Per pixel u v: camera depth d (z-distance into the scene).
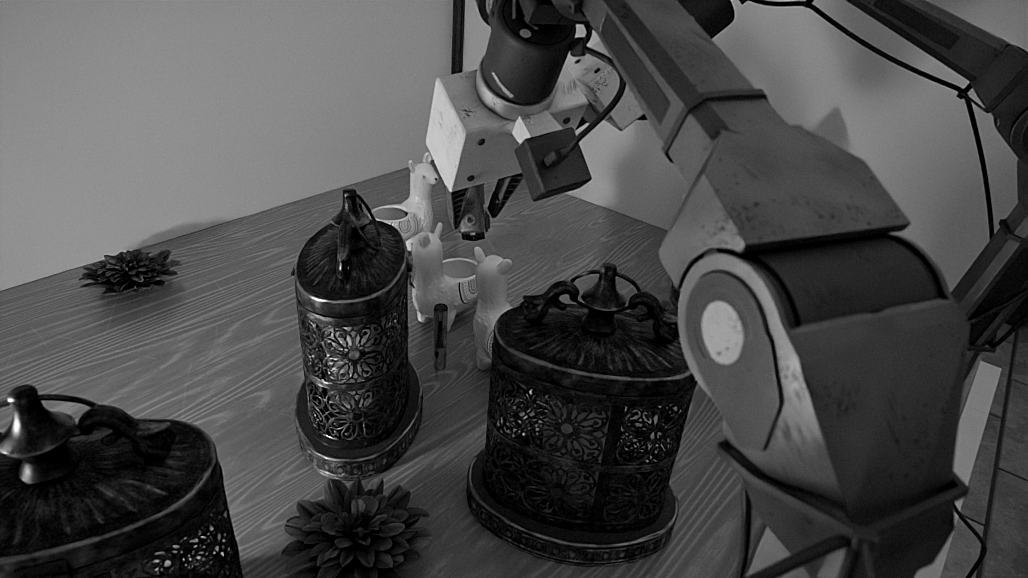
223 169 1.235
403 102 1.516
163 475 0.437
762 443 0.231
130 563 0.417
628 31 0.311
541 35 0.437
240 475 0.739
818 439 0.217
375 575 0.607
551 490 0.647
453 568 0.656
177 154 1.157
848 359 0.219
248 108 1.228
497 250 1.257
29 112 0.964
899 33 0.554
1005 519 1.901
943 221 1.058
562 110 0.509
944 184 1.039
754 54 1.154
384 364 0.782
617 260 1.256
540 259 1.237
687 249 0.259
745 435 0.238
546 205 1.461
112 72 1.029
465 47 1.566
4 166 0.965
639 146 1.363
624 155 1.393
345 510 0.652
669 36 0.304
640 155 1.369
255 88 1.224
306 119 1.334
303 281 0.669
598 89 0.587
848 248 0.246
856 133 1.095
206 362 0.907
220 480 0.466
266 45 1.208
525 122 0.484
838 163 0.265
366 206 0.729
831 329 0.221
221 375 0.886
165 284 1.072
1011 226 0.592
